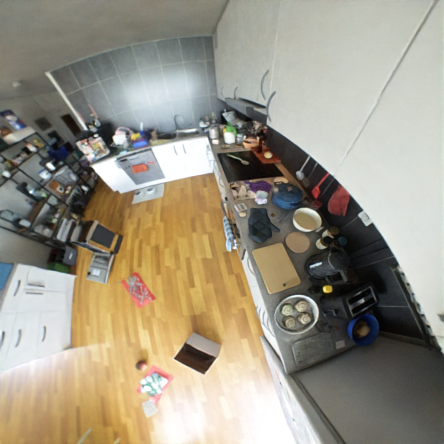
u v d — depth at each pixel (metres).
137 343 1.035
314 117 0.379
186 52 0.953
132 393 0.649
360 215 0.613
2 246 0.747
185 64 1.103
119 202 2.286
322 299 0.597
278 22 0.218
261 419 0.534
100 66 0.795
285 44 0.267
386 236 0.265
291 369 0.413
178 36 0.746
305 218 0.893
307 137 0.462
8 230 0.840
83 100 1.070
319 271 0.629
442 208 0.129
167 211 2.119
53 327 0.778
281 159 1.297
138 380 0.756
